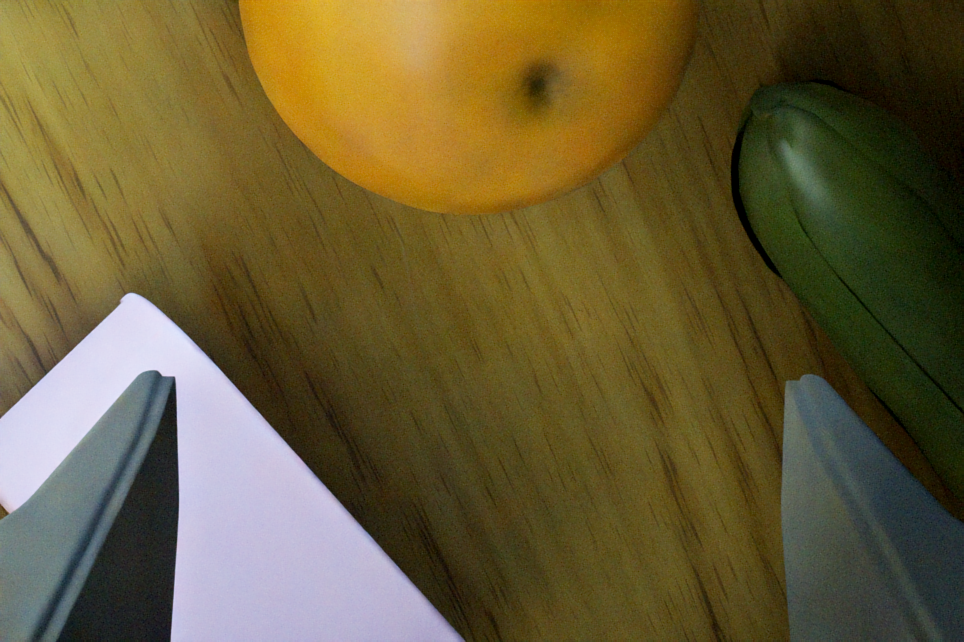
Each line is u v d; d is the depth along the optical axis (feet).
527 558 1.507
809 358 1.564
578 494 1.513
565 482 1.507
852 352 1.476
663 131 1.484
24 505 0.563
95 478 0.577
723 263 1.522
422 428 1.458
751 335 1.542
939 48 1.556
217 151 1.368
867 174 1.392
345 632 1.282
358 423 1.439
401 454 1.455
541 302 1.474
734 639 1.585
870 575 0.534
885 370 1.469
